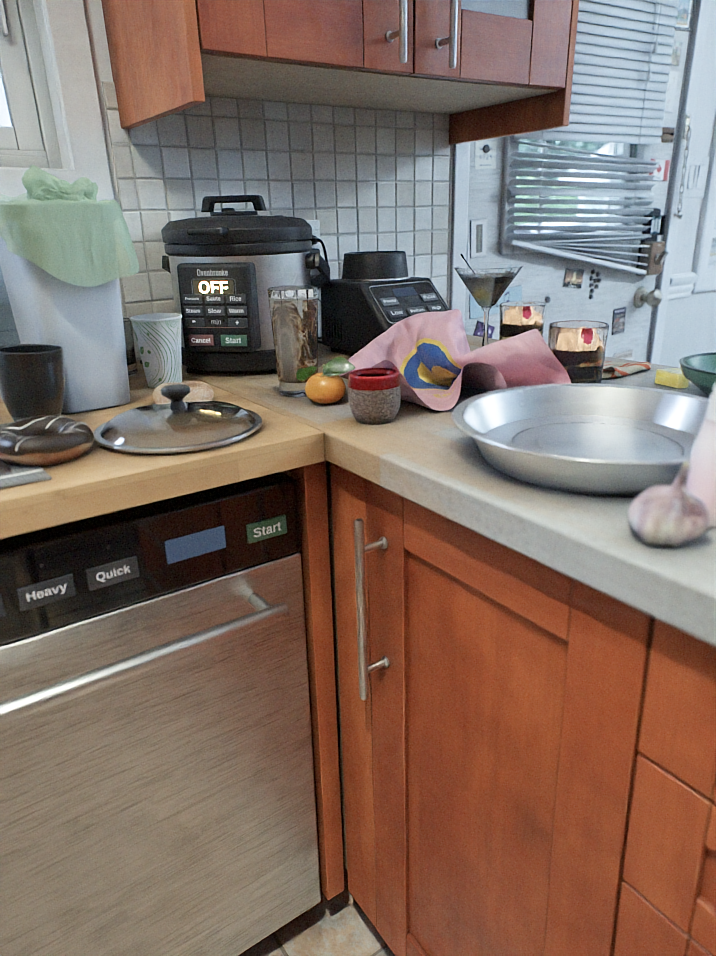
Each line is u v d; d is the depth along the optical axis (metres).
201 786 0.950
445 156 1.625
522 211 1.781
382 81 1.192
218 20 0.957
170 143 1.276
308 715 1.027
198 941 1.026
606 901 0.654
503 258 1.821
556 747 0.673
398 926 1.036
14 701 0.716
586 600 0.591
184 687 0.890
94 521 0.786
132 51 1.105
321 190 1.469
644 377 1.089
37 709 0.724
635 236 2.050
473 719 0.777
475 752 0.787
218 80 1.149
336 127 1.450
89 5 1.159
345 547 0.924
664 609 0.504
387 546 0.833
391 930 1.059
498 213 1.770
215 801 0.972
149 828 0.921
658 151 2.046
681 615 0.493
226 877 1.023
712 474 0.554
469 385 1.050
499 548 0.668
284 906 1.111
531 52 1.269
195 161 1.309
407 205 1.600
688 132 2.068
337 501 0.915
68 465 0.762
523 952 0.796
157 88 1.058
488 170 1.714
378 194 1.549
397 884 1.009
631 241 2.071
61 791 0.833
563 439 0.751
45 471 0.745
